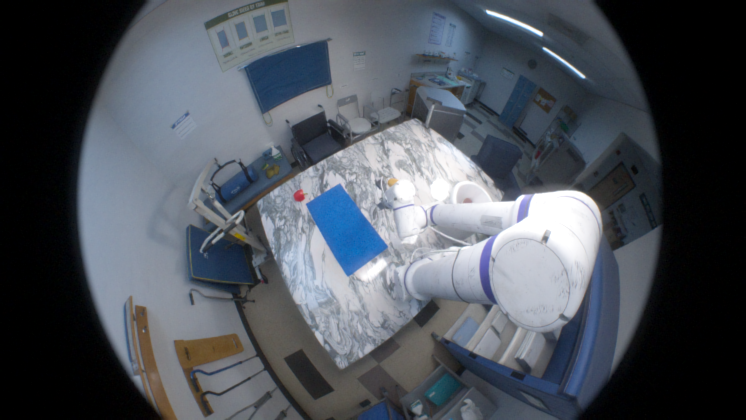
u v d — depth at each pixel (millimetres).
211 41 491
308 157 1799
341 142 1876
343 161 1278
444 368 844
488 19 1418
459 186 775
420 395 710
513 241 109
